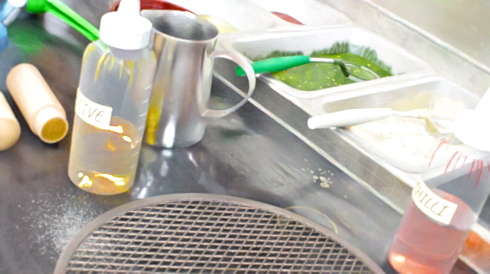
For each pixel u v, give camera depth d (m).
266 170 0.801
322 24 1.152
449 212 0.640
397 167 0.799
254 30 1.056
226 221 0.702
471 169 0.618
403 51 1.137
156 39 0.743
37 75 0.783
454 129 0.635
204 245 0.662
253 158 0.816
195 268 0.629
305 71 1.077
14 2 0.744
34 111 0.730
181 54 0.744
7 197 0.649
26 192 0.663
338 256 0.690
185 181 0.744
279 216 0.730
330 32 1.139
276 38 1.060
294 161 0.832
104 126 0.648
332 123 0.825
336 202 0.777
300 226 0.721
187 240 0.662
